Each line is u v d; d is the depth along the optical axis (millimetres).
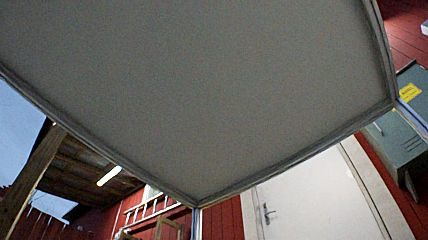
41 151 886
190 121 815
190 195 1144
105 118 808
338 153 1625
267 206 1830
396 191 1079
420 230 831
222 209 2162
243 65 670
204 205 1136
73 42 608
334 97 738
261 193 1974
